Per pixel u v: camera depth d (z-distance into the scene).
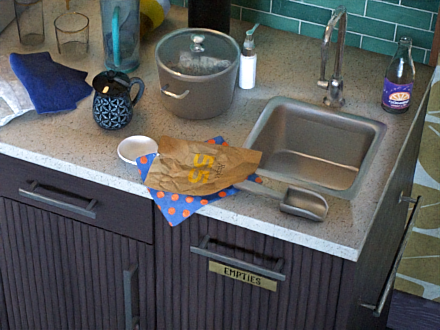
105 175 2.232
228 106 2.377
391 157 2.240
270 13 2.593
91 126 2.349
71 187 2.338
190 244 2.278
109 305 2.533
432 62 2.468
